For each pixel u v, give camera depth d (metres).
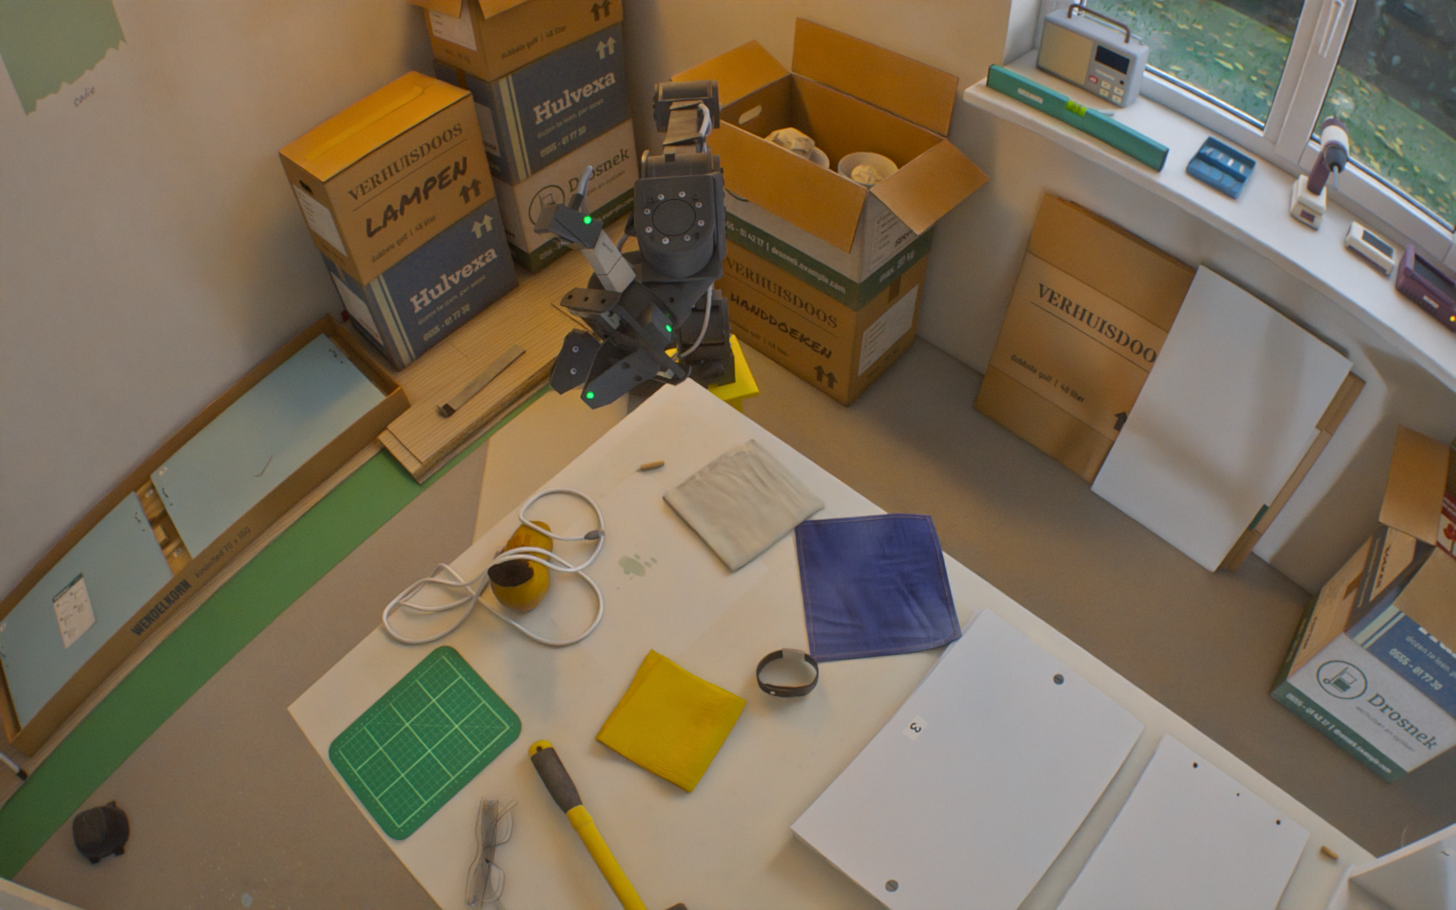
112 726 1.649
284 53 1.805
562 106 2.264
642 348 0.624
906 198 1.695
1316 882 0.791
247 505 1.998
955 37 1.657
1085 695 0.962
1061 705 0.956
